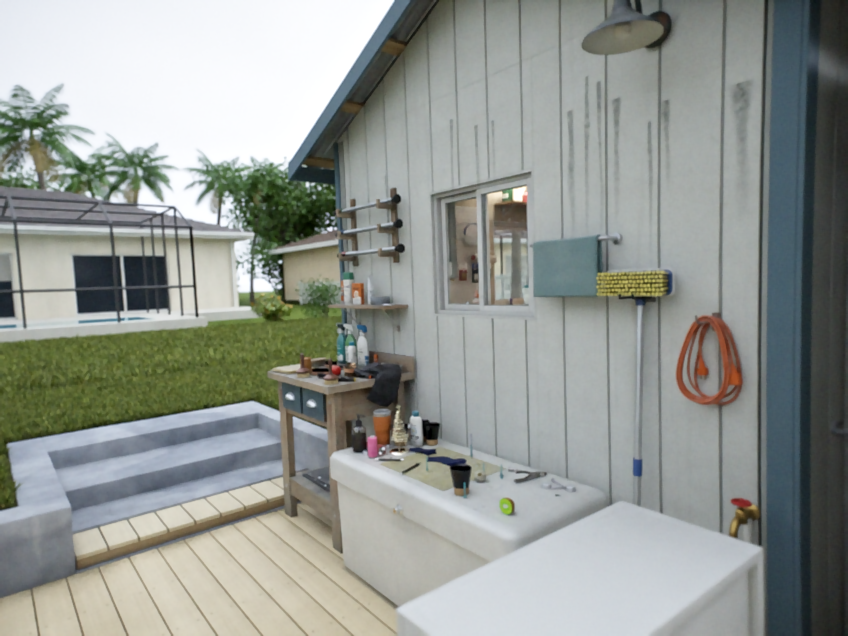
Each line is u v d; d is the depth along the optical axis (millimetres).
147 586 2610
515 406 2504
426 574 2137
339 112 3357
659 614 1015
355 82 2978
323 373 2969
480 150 2558
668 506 1968
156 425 4283
